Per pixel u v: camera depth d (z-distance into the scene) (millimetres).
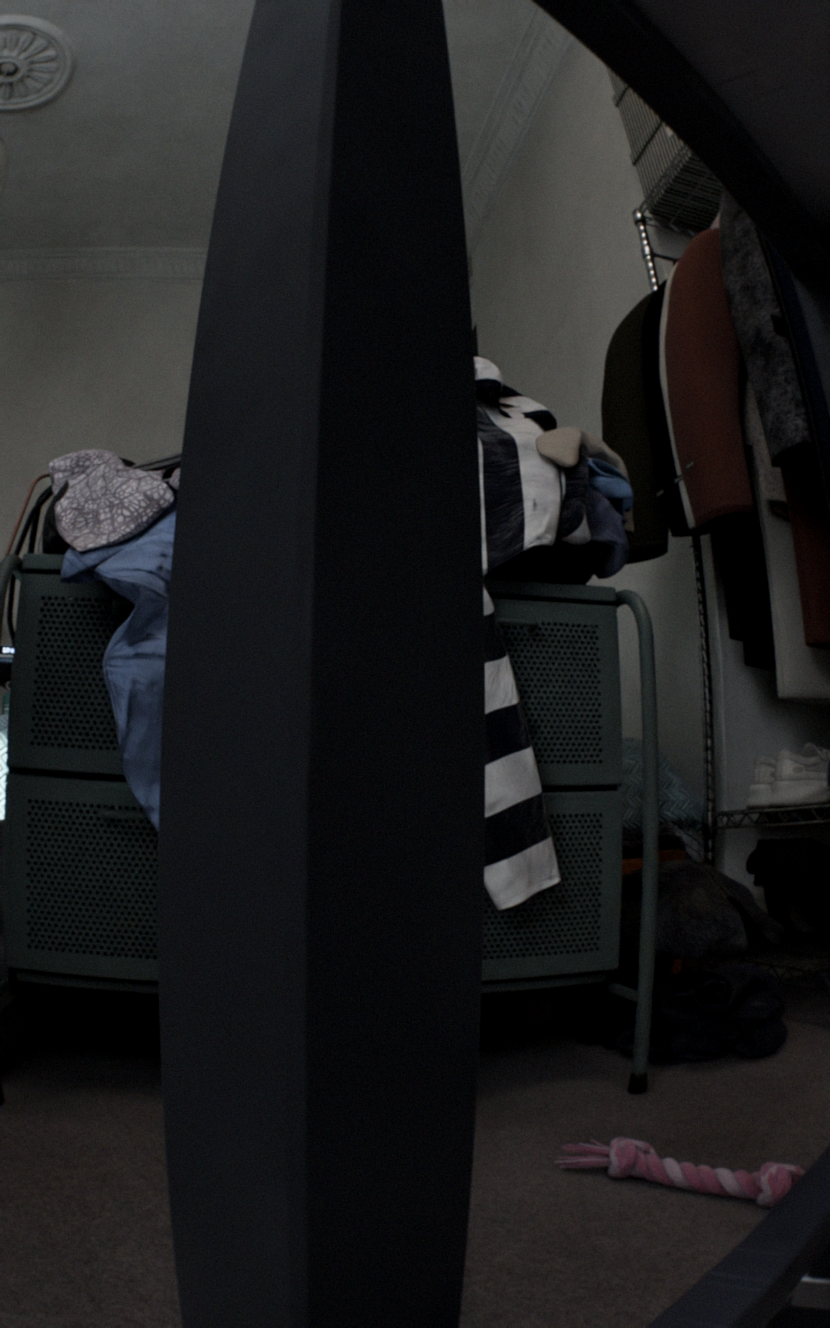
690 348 1352
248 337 112
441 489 111
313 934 87
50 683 1016
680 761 1827
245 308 115
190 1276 91
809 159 349
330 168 108
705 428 1319
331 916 89
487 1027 1389
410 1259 87
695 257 1419
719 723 1674
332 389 101
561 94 2494
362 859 93
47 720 1006
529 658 1107
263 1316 78
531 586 1131
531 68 2555
